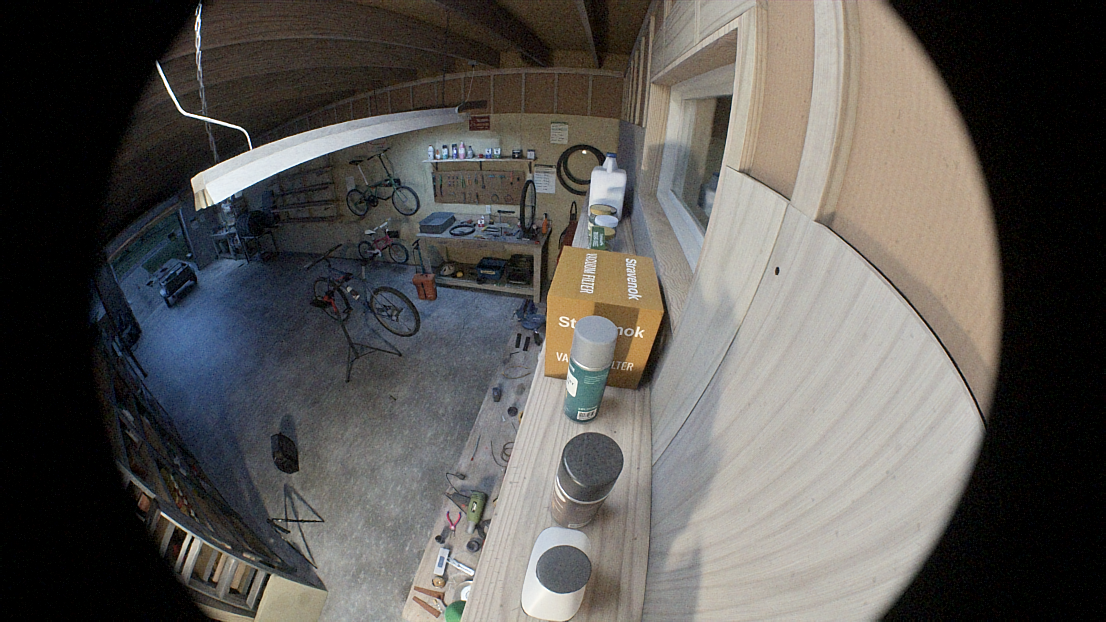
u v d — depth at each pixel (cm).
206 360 266.2
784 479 13.4
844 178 12.1
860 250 11.3
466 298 423.0
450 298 422.0
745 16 17.4
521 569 30.8
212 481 139.3
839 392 10.8
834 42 7.3
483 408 177.3
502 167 370.5
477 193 392.5
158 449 73.2
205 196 30.7
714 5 24.0
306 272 481.8
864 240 10.8
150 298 381.9
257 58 72.6
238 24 30.3
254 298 406.2
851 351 10.4
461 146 344.8
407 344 343.1
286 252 543.3
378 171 398.8
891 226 8.3
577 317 49.9
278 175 423.5
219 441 180.0
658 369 54.4
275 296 413.6
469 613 24.5
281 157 44.7
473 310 401.4
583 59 274.0
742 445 20.3
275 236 527.3
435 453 235.1
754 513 15.1
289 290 430.0
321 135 56.4
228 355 285.5
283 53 88.7
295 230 503.1
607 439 28.2
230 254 549.7
